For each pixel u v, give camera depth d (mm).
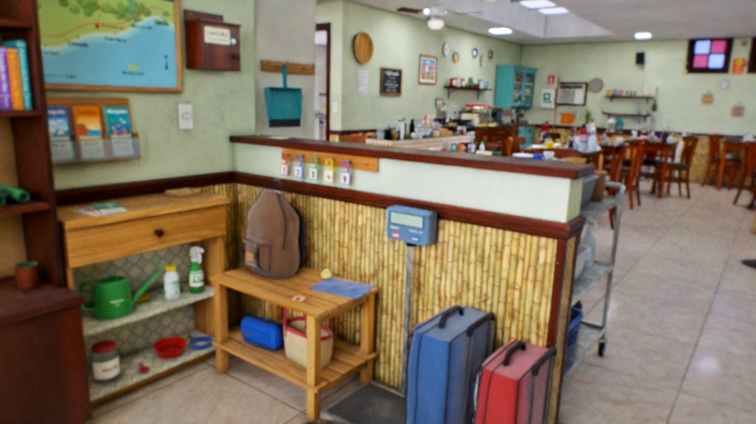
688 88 9098
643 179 9324
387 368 2382
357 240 2374
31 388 1771
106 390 2138
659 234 5404
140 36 2294
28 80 1771
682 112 9207
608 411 2233
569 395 2350
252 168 2733
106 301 2149
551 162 1917
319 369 2088
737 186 8709
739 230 5690
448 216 2058
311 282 2341
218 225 2434
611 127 9939
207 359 2578
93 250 1992
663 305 3456
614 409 2249
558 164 1859
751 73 8525
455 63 8735
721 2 5865
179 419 2093
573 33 9210
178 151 2544
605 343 2688
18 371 1731
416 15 7473
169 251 2545
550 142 5835
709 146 8689
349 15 6520
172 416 2111
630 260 4454
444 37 8345
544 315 1897
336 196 2391
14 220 1998
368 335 2326
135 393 2264
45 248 1923
